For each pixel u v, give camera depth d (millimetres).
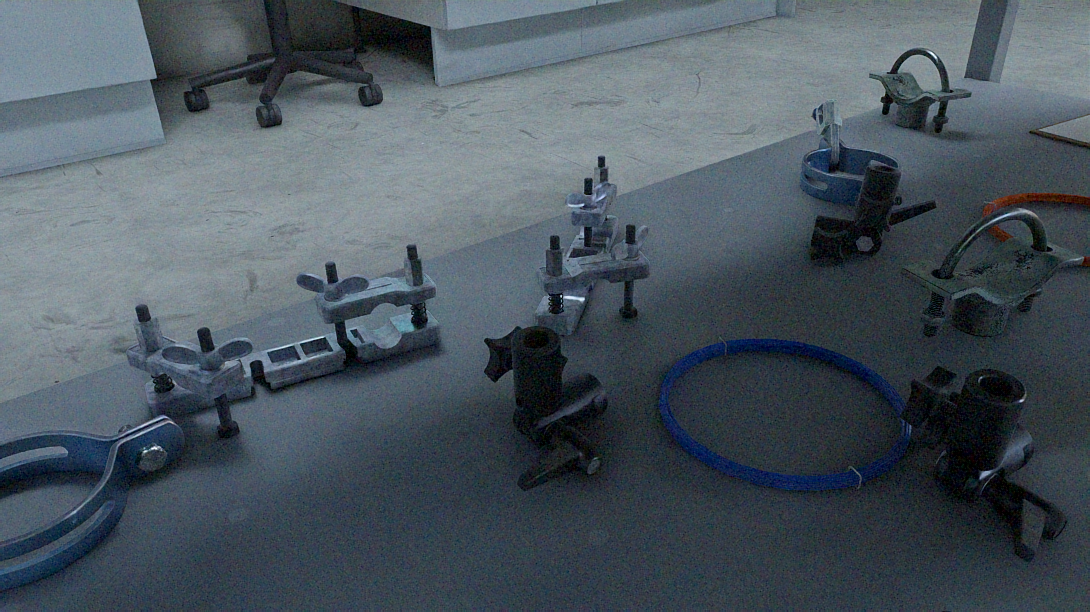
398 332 654
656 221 870
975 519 487
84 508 470
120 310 1187
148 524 498
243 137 1872
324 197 1548
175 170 1691
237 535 488
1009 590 442
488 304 722
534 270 777
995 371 471
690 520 490
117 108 1762
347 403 599
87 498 474
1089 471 521
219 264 1310
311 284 622
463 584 452
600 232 820
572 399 550
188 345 538
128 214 1494
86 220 1474
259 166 1703
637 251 668
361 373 633
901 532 479
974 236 621
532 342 525
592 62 2425
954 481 495
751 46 2555
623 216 883
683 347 655
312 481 527
